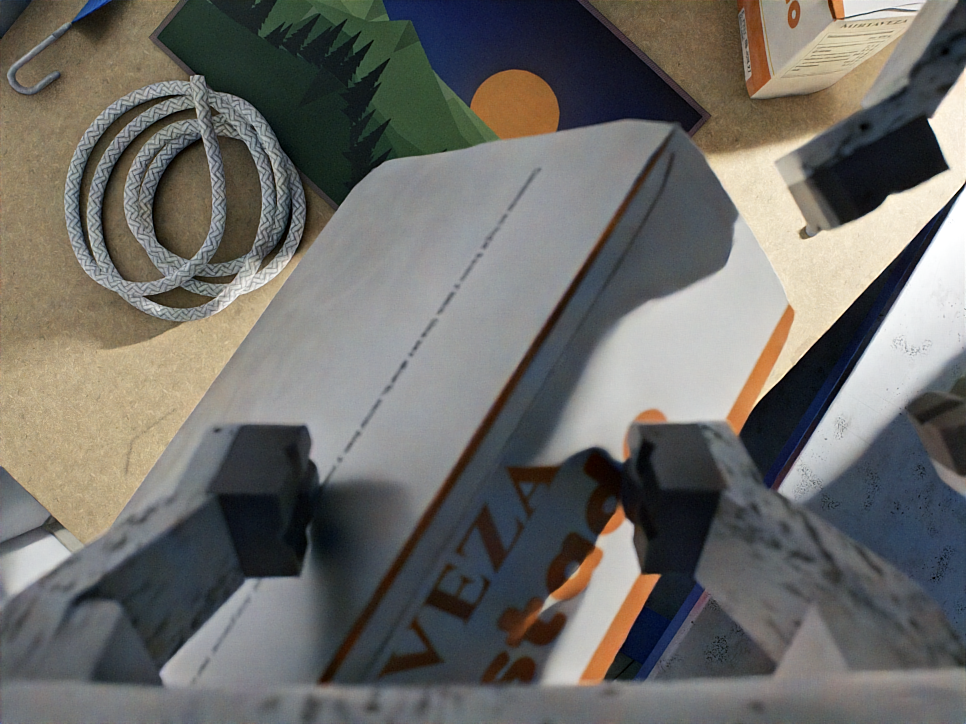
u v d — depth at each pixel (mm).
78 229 452
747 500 79
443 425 89
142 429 467
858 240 440
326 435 110
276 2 442
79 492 472
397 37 440
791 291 444
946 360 588
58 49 452
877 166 89
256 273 457
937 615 63
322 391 121
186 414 465
